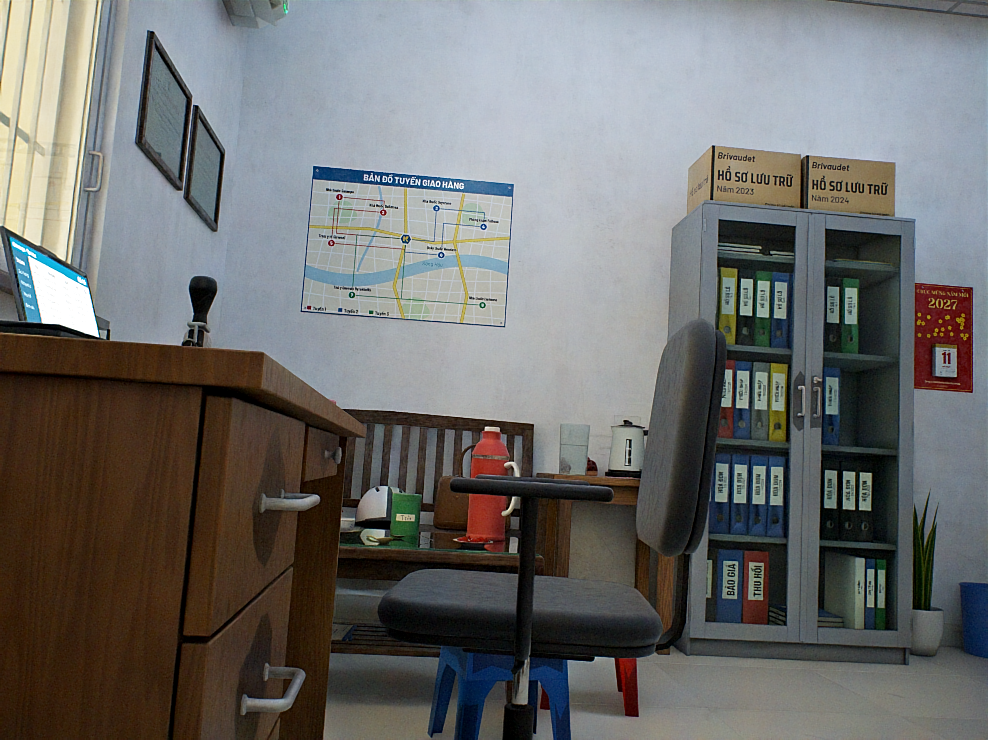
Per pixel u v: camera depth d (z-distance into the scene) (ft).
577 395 12.828
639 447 11.878
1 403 1.878
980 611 12.254
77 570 1.857
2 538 1.849
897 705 9.209
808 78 13.715
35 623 1.838
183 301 10.497
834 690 9.705
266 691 2.766
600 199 13.182
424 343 12.697
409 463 12.492
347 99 12.978
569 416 12.783
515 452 12.652
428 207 12.906
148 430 1.901
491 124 13.147
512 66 13.276
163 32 9.006
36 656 1.831
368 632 8.582
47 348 1.868
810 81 13.713
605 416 12.834
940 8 13.934
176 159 9.692
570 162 13.200
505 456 9.033
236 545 2.096
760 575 11.471
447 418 12.357
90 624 1.848
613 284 13.060
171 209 9.735
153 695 1.844
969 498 13.227
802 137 13.599
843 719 8.525
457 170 13.021
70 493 1.872
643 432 12.067
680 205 13.292
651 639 4.398
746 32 13.700
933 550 12.219
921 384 13.339
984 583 12.913
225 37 11.618
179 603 1.869
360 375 12.561
